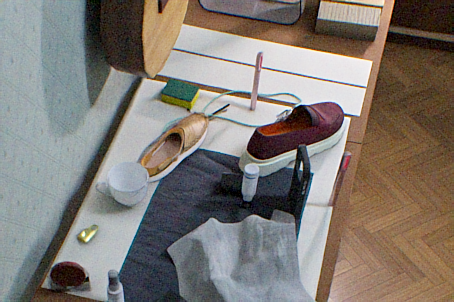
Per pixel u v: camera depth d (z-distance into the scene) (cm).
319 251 141.9
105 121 162.0
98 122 157.3
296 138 151.9
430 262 245.1
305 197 150.6
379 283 238.8
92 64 145.5
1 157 114.8
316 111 154.2
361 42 183.9
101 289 133.9
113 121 167.8
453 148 280.0
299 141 153.1
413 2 300.7
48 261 147.2
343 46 182.7
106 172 152.5
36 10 115.5
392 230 253.3
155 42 142.9
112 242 140.9
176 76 172.7
